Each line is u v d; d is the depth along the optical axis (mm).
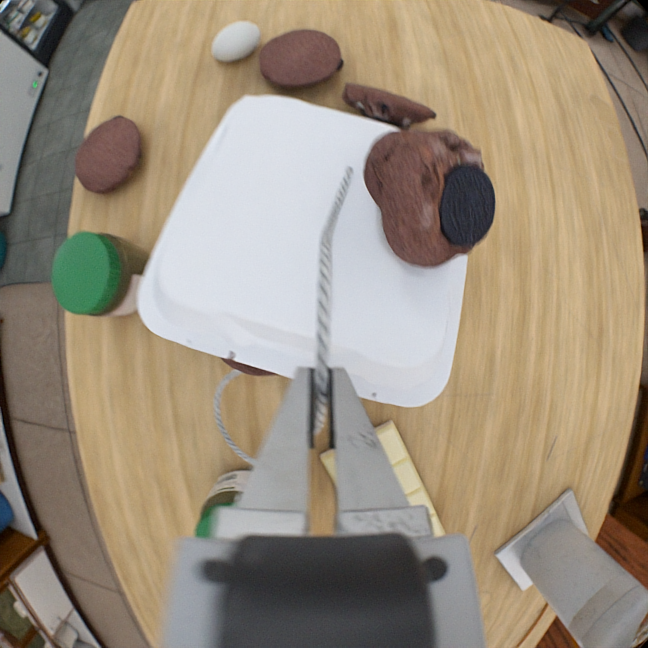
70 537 1233
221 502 269
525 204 310
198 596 52
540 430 326
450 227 170
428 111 246
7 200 1047
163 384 318
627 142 1133
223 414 320
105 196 305
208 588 54
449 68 299
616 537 743
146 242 309
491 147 306
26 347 1170
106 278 227
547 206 310
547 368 321
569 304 317
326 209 214
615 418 327
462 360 319
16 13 629
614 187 309
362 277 206
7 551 924
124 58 292
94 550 1237
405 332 201
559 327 319
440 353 210
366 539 55
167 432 321
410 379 210
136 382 317
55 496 1217
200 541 63
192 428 321
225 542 64
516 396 322
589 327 319
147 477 324
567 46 293
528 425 325
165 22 289
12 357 1172
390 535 56
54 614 967
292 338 204
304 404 124
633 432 1230
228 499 269
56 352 1173
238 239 204
